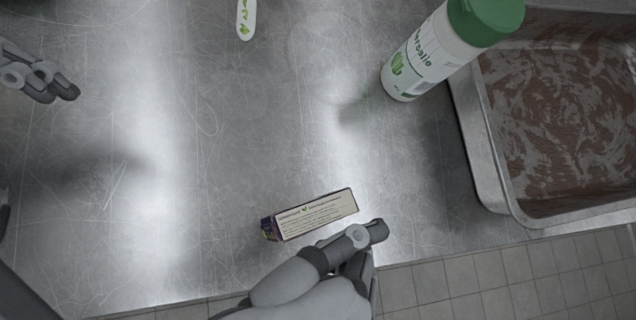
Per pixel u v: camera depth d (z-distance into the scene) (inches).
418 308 52.27
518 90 17.48
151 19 12.36
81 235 10.32
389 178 14.08
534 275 60.42
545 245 62.65
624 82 20.47
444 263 55.22
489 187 14.03
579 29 18.19
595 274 65.03
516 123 16.95
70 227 10.28
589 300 63.31
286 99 13.37
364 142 14.06
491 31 9.69
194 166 11.76
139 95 11.68
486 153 13.89
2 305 2.81
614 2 21.98
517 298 58.26
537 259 61.38
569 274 63.00
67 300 9.89
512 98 17.23
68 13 11.52
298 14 14.35
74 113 10.95
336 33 14.75
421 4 16.67
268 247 11.98
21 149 10.30
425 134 15.12
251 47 13.36
